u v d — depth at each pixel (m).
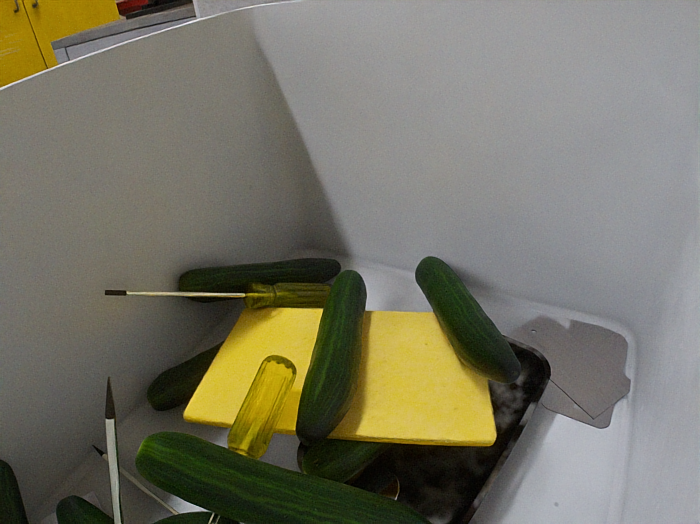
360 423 0.297
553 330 0.417
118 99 0.333
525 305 0.451
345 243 0.546
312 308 0.455
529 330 0.422
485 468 0.313
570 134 0.343
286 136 0.500
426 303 0.476
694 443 0.197
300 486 0.225
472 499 0.281
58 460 0.329
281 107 0.482
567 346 0.398
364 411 0.307
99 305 0.351
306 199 0.540
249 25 0.432
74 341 0.334
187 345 0.447
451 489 0.305
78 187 0.318
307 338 0.389
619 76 0.298
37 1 1.413
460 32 0.344
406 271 0.518
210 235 0.452
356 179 0.485
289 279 0.474
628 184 0.337
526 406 0.340
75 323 0.333
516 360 0.289
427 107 0.397
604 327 0.410
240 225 0.488
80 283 0.333
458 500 0.297
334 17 0.392
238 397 0.327
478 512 0.289
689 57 0.264
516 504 0.289
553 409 0.347
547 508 0.282
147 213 0.380
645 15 0.266
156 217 0.389
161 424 0.386
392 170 0.455
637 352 0.371
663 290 0.343
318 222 0.551
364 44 0.393
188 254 0.430
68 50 0.674
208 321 0.469
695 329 0.247
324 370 0.296
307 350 0.374
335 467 0.277
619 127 0.318
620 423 0.324
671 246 0.333
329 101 0.447
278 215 0.544
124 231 0.362
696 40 0.255
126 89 0.337
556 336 0.410
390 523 0.221
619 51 0.289
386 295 0.495
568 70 0.316
